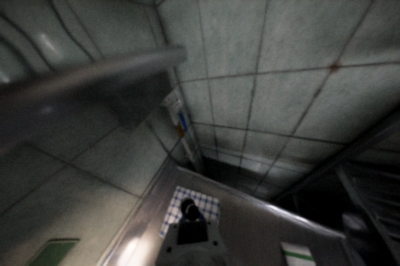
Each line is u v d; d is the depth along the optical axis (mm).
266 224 296
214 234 125
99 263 237
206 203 375
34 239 146
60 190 168
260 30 233
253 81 317
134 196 316
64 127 166
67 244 180
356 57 189
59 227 170
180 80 450
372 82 198
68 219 181
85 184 201
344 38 181
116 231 271
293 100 297
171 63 85
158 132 385
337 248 227
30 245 142
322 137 324
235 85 353
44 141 147
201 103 485
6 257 124
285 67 256
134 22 248
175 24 307
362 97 220
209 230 134
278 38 227
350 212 411
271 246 261
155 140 375
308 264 215
